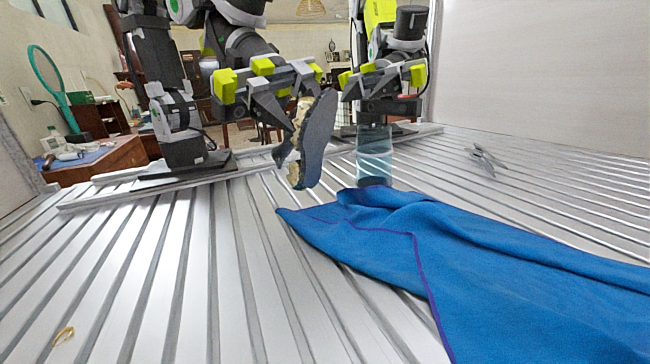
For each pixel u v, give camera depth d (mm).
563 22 531
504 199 376
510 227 311
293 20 6713
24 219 450
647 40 437
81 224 416
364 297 245
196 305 242
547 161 495
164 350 204
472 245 286
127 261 322
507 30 630
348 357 186
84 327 230
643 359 150
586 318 197
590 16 492
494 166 494
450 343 188
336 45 7489
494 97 697
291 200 457
